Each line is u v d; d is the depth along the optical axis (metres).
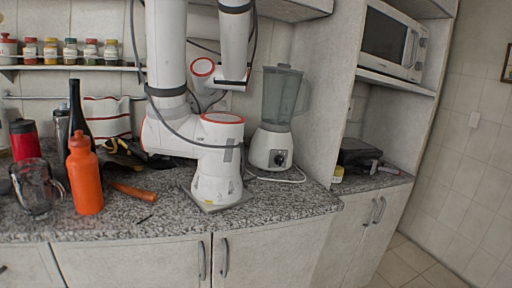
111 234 0.428
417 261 1.595
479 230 1.322
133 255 0.491
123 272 0.494
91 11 0.644
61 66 0.589
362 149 0.945
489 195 1.279
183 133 0.541
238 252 0.617
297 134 0.959
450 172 1.569
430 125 1.702
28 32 0.572
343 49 0.694
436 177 1.682
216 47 0.876
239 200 0.618
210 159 0.561
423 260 1.606
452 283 1.353
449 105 1.569
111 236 0.429
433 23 0.868
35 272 0.396
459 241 1.454
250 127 1.057
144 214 0.504
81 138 0.420
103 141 0.751
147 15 0.403
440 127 1.651
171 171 0.738
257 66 0.971
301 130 0.932
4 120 0.565
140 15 0.721
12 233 0.336
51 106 0.687
